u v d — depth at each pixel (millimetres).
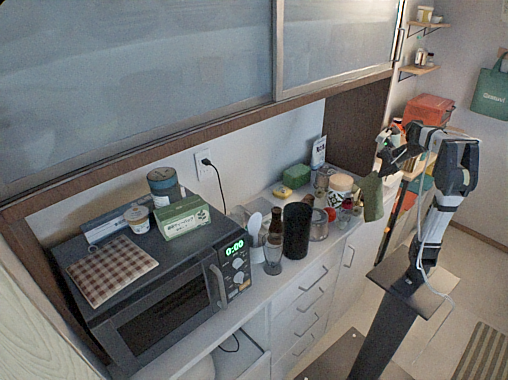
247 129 1188
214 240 785
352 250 1348
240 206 1344
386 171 1094
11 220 458
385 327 1089
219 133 695
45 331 468
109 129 592
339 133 1495
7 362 434
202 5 620
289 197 1391
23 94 622
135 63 777
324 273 1135
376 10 1075
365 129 1377
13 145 478
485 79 1785
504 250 2292
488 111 1866
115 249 752
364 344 1280
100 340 612
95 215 900
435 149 805
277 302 1020
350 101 1364
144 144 609
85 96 727
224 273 826
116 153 568
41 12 562
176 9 621
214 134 686
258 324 1136
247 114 731
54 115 695
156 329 748
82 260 722
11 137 541
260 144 1283
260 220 1008
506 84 1706
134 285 672
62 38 475
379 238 1593
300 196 1395
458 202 751
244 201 1374
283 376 1527
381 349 1173
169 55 833
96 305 621
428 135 840
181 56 860
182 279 713
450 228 2546
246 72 772
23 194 473
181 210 778
